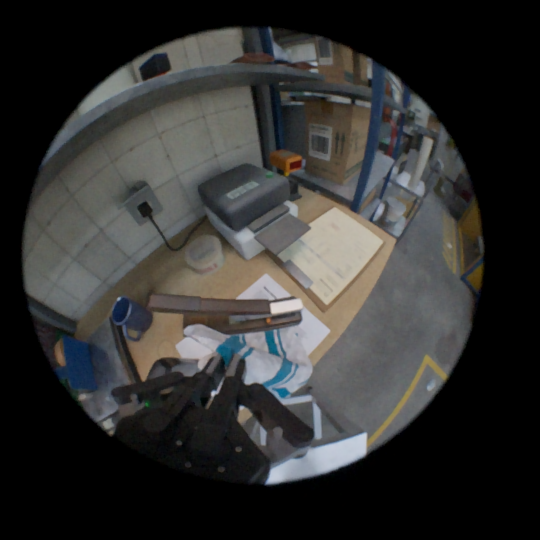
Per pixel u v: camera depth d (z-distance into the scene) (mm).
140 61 126
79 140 103
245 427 341
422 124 2539
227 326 331
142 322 330
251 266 429
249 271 421
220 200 352
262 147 573
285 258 421
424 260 1138
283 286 381
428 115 1995
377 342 879
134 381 242
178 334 342
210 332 154
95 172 258
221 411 58
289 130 774
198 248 464
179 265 470
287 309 299
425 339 729
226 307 257
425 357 640
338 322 306
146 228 473
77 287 353
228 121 423
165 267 475
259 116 466
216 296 392
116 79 75
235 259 450
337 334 291
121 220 393
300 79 242
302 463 145
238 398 83
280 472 134
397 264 1204
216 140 448
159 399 71
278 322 321
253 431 321
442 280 943
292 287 375
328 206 526
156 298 227
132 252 478
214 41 172
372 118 248
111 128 183
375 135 278
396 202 1114
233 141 488
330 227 461
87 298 401
